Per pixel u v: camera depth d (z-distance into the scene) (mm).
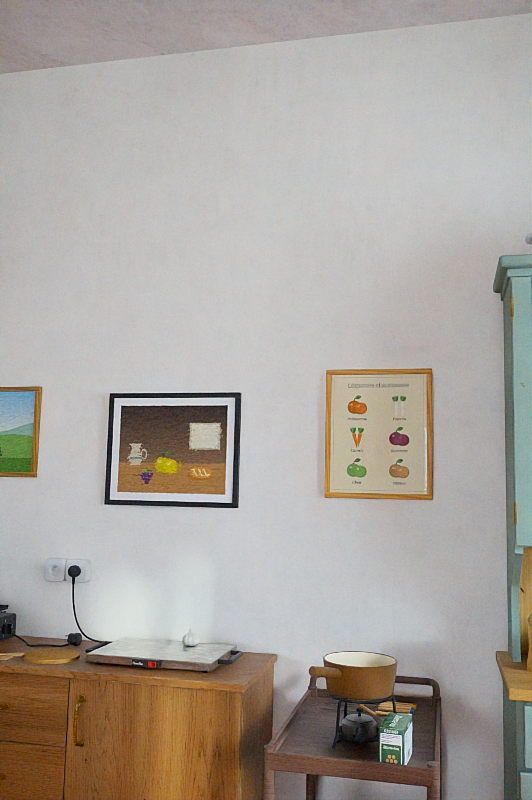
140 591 2677
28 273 2938
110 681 2212
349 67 2745
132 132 2912
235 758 2103
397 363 2572
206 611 2615
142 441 2731
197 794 2114
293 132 2762
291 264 2701
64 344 2865
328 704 2316
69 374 2845
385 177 2663
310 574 2550
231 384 2696
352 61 2745
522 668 2127
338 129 2725
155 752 2156
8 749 2256
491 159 2586
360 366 2600
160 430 2721
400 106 2683
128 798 2157
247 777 2182
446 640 2427
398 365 2571
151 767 2153
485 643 2399
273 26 2727
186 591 2639
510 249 2534
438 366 2540
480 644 2402
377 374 2566
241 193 2779
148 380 2770
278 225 2731
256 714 2289
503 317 2489
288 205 2732
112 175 2909
